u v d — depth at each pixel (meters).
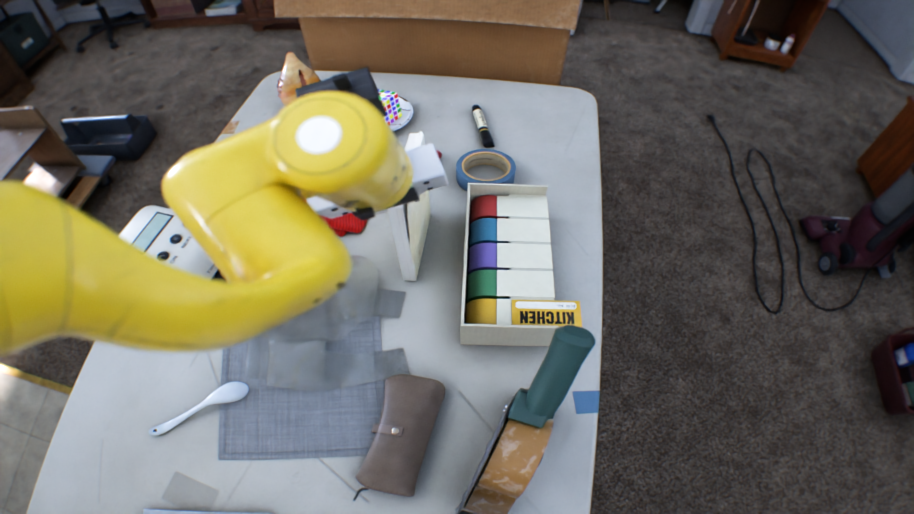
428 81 1.057
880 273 1.539
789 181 1.907
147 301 0.186
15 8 2.435
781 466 1.200
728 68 2.438
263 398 0.623
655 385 1.376
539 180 0.874
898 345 1.378
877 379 1.346
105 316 0.180
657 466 1.222
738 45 2.376
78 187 1.686
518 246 0.711
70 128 1.864
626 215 1.762
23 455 1.141
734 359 1.418
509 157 0.859
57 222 0.159
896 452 1.191
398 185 0.360
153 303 0.188
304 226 0.282
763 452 1.236
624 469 1.220
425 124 0.964
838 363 1.395
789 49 2.345
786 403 1.322
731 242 1.697
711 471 1.206
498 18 0.886
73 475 0.531
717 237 1.711
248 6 2.421
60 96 2.289
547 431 0.489
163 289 0.190
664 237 1.704
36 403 1.253
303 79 0.926
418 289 0.736
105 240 0.173
